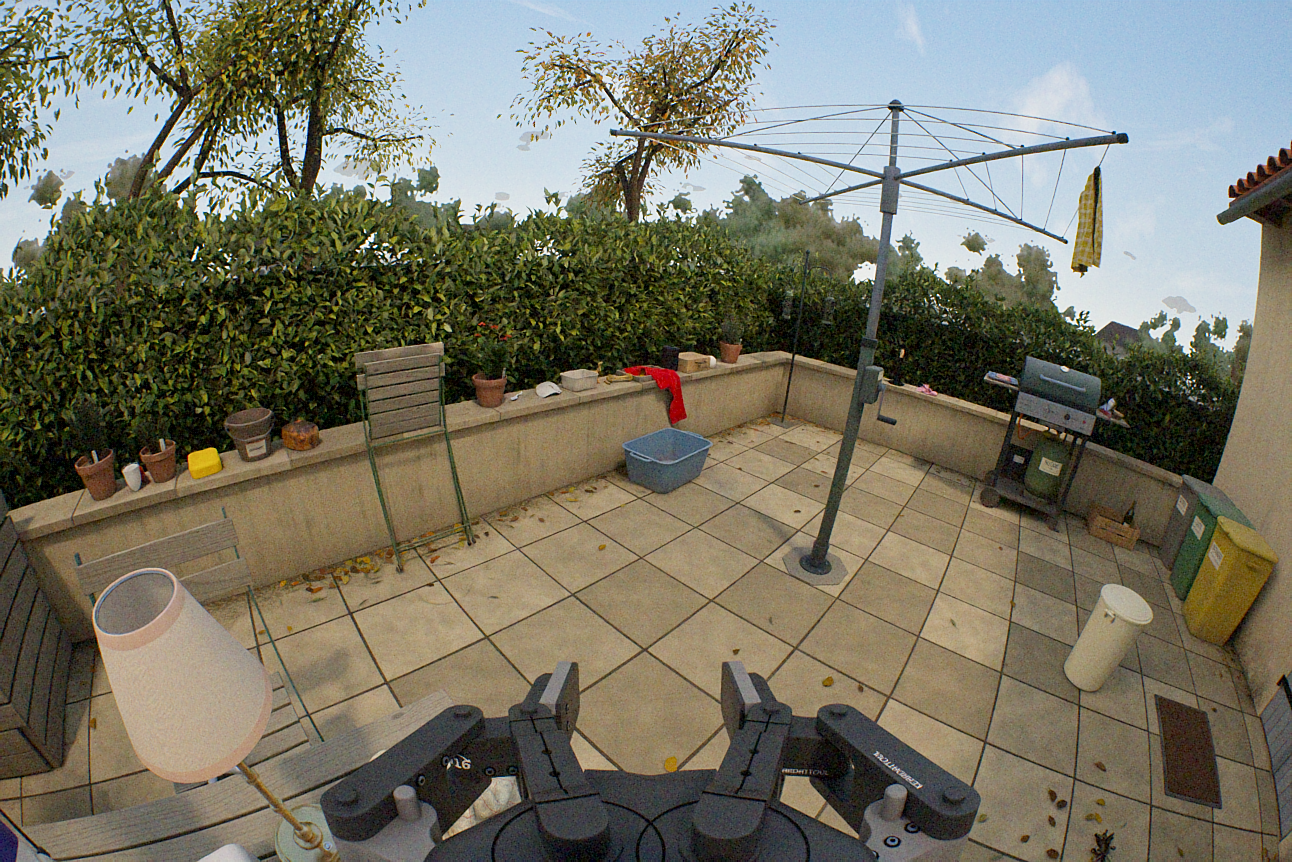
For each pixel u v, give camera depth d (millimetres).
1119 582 1864
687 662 1540
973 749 1099
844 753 95
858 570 2117
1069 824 712
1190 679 1031
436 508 2111
